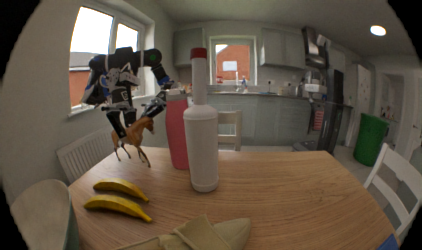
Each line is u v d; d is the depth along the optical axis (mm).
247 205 223
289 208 198
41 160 224
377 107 1217
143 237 144
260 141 2112
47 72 208
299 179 275
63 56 293
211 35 2017
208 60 2213
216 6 1382
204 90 212
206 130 216
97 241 100
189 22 1911
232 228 136
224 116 736
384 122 682
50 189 91
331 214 148
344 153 1582
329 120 1049
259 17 1626
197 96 212
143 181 287
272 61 1782
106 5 483
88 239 92
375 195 510
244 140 2141
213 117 215
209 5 1349
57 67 277
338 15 659
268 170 329
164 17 1398
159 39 1458
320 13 876
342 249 67
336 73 851
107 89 322
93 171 290
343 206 150
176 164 339
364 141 1112
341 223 116
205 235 107
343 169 265
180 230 99
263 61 1867
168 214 202
